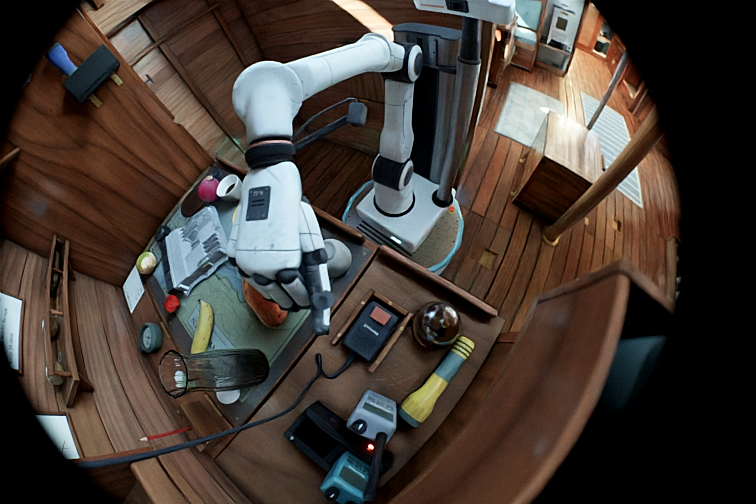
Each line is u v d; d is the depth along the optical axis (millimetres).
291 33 997
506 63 1337
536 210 1112
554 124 859
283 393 368
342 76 299
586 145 750
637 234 786
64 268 329
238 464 311
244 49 1159
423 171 869
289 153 253
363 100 1156
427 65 469
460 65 351
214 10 825
